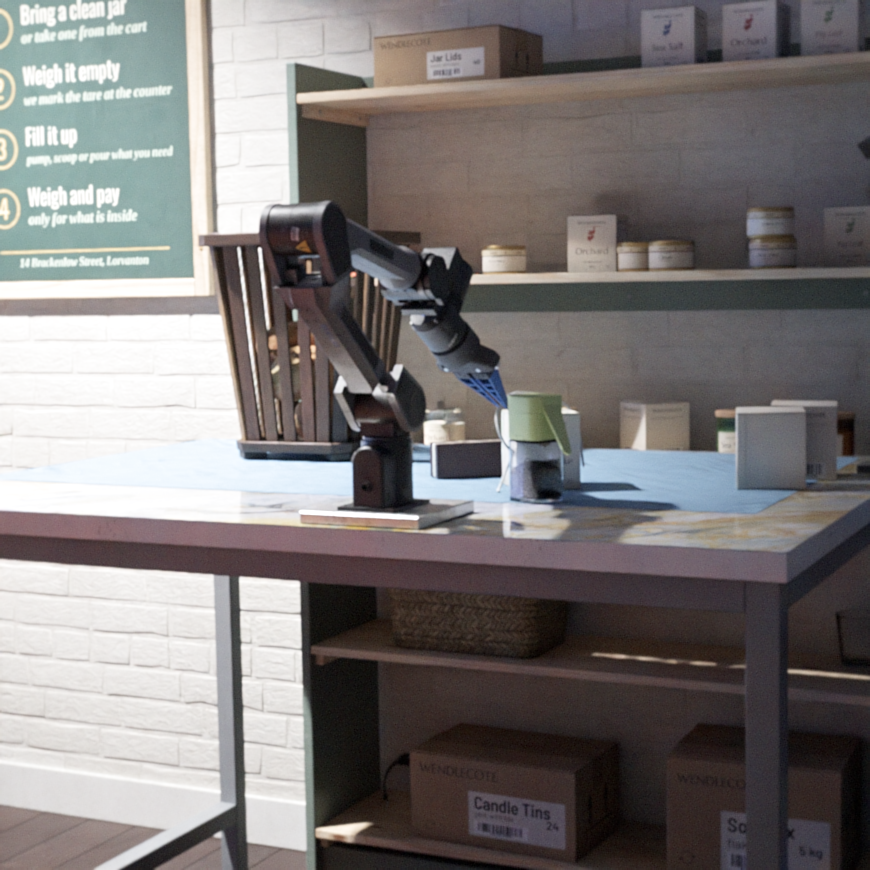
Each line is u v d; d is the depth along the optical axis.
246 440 2.737
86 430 3.687
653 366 3.103
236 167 3.459
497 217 3.212
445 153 3.248
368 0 3.289
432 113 3.251
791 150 2.955
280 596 3.506
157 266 3.544
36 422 3.745
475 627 3.041
